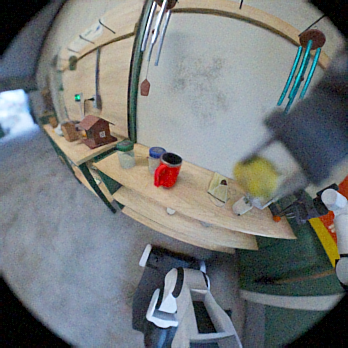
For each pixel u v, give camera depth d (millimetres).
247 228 298
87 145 439
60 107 982
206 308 101
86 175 412
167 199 348
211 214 335
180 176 486
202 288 169
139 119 558
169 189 393
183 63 301
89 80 437
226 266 595
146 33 146
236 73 262
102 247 513
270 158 418
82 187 881
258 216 361
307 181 50
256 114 334
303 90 105
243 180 112
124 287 322
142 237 723
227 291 378
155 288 325
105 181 491
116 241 608
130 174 401
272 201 345
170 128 534
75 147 400
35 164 645
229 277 495
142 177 408
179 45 244
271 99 261
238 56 209
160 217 574
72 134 415
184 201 360
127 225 770
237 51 195
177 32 197
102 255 459
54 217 441
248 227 303
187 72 326
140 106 500
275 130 60
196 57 269
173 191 389
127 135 673
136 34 224
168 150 634
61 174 846
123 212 788
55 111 978
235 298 306
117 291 276
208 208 357
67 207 604
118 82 425
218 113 402
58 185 710
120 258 504
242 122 383
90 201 800
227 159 529
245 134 410
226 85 312
